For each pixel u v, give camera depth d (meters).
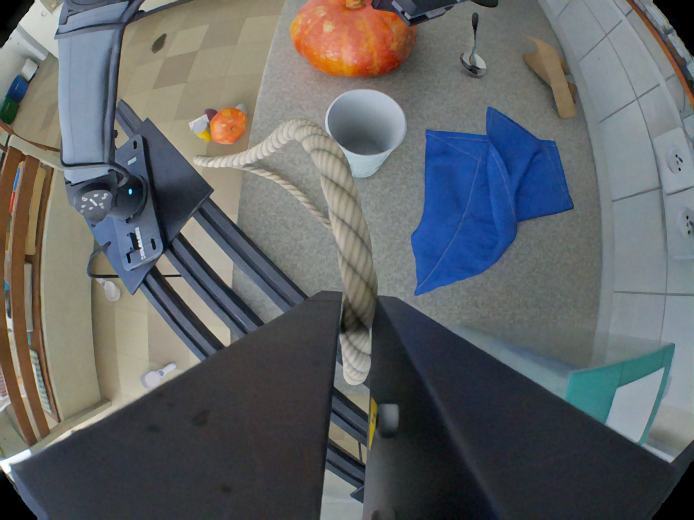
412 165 0.387
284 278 0.351
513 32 0.402
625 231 0.329
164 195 0.348
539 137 0.391
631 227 0.313
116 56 0.106
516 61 0.398
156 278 0.355
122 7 0.079
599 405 0.124
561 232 0.385
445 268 0.374
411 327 0.057
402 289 0.381
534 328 0.379
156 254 0.335
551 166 0.387
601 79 0.319
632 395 0.121
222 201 1.292
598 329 0.371
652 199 0.256
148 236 0.336
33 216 0.782
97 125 0.161
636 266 0.300
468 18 0.402
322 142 0.092
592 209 0.387
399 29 0.307
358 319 0.088
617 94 0.288
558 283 0.382
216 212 0.353
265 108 0.391
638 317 0.283
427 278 0.372
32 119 1.328
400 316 0.066
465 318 0.379
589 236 0.385
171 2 1.300
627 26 0.158
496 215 0.363
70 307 1.032
